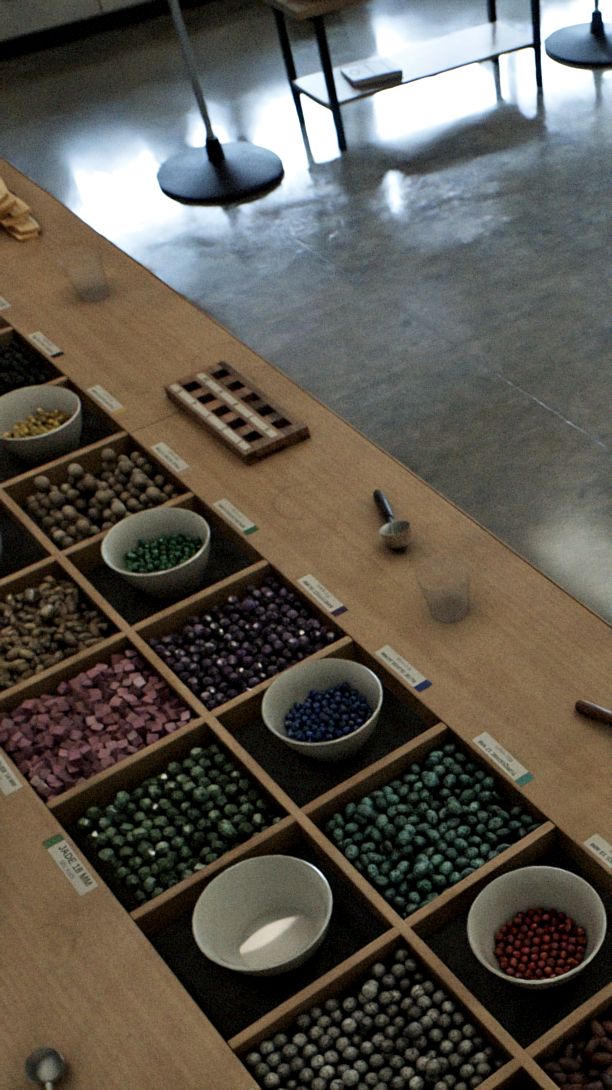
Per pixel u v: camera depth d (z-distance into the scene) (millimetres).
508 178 3947
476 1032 1013
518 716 1215
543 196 3865
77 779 1188
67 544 1413
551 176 3954
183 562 1367
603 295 3475
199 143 4129
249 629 1321
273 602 1363
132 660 1288
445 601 1324
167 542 1394
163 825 1153
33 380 1627
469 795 1168
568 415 3100
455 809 1143
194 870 1118
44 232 1863
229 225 3757
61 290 1752
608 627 1296
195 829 1151
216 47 4667
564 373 3222
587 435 3044
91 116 4274
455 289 3502
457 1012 1021
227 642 1310
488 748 1188
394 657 1269
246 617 1344
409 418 3096
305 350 3302
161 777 1188
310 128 4198
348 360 3269
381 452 1498
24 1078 970
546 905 1092
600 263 3592
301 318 3407
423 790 1173
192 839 1142
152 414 1553
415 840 1131
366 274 3560
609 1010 1025
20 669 1278
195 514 1383
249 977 1071
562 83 4427
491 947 1063
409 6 4927
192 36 4739
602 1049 1003
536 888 1082
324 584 1343
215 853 1149
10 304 1728
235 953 1072
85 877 1094
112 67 4550
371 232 3722
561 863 1147
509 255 3626
